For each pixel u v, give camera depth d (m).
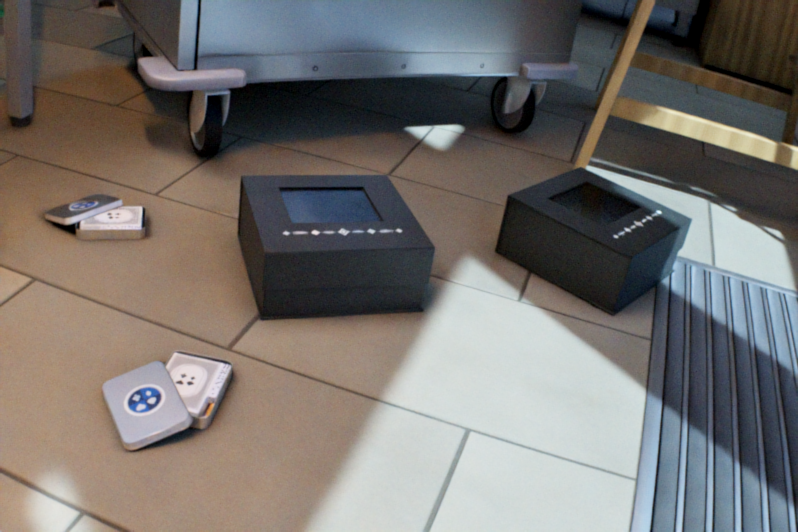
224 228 1.211
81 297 1.007
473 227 1.328
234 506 0.749
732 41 2.581
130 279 1.057
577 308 1.153
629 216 1.212
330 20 1.325
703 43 2.766
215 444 0.818
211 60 1.261
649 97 2.200
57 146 1.388
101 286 1.032
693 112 2.149
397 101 1.824
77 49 1.893
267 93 1.759
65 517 0.698
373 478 0.810
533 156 1.649
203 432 0.831
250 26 1.263
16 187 1.234
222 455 0.806
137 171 1.341
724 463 0.893
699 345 1.110
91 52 1.882
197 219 1.224
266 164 1.431
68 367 0.883
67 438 0.787
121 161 1.367
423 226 1.306
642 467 0.873
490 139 1.696
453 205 1.389
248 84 1.797
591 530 0.781
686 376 1.041
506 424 0.911
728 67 2.626
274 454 0.819
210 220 1.227
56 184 1.261
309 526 0.742
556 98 2.033
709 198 1.605
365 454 0.839
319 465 0.815
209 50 1.251
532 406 0.946
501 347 1.043
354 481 0.802
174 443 0.809
